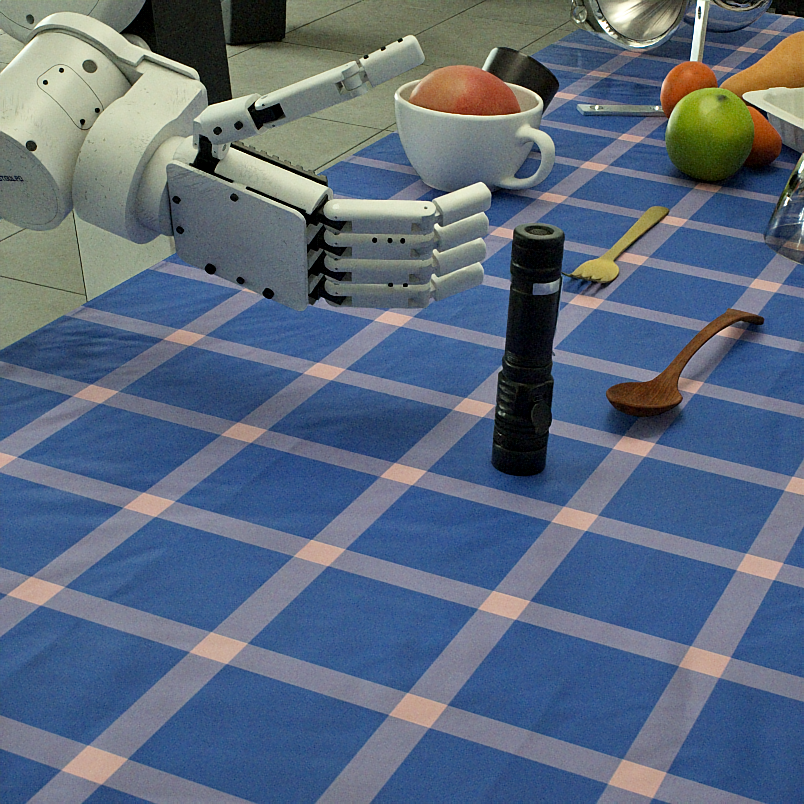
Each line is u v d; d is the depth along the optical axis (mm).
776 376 1038
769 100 1482
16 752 675
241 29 4758
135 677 724
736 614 794
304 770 674
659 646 767
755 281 1180
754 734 712
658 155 1429
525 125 1284
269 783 666
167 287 1113
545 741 700
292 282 937
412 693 725
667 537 855
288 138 4023
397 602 788
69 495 861
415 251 921
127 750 680
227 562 811
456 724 707
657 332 1090
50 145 929
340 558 820
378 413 964
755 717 722
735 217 1298
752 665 757
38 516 841
